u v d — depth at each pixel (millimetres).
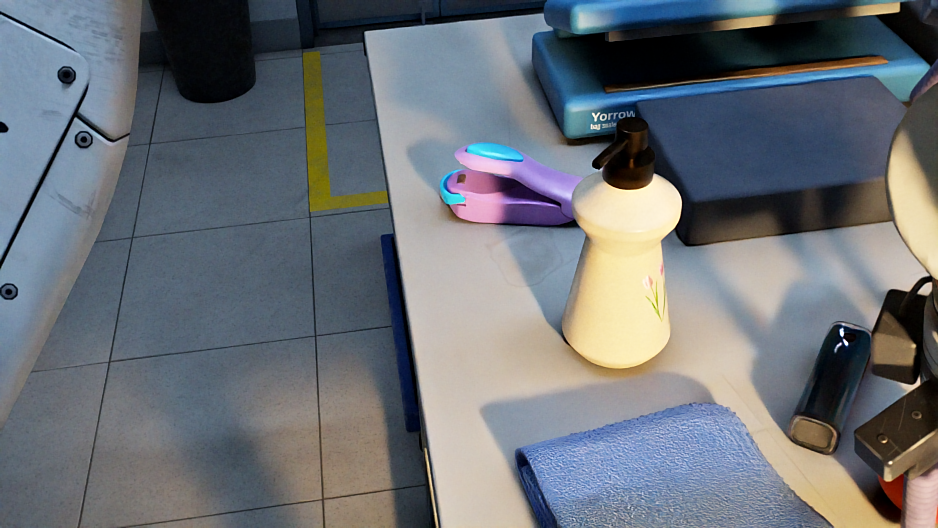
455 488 594
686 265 748
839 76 878
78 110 243
